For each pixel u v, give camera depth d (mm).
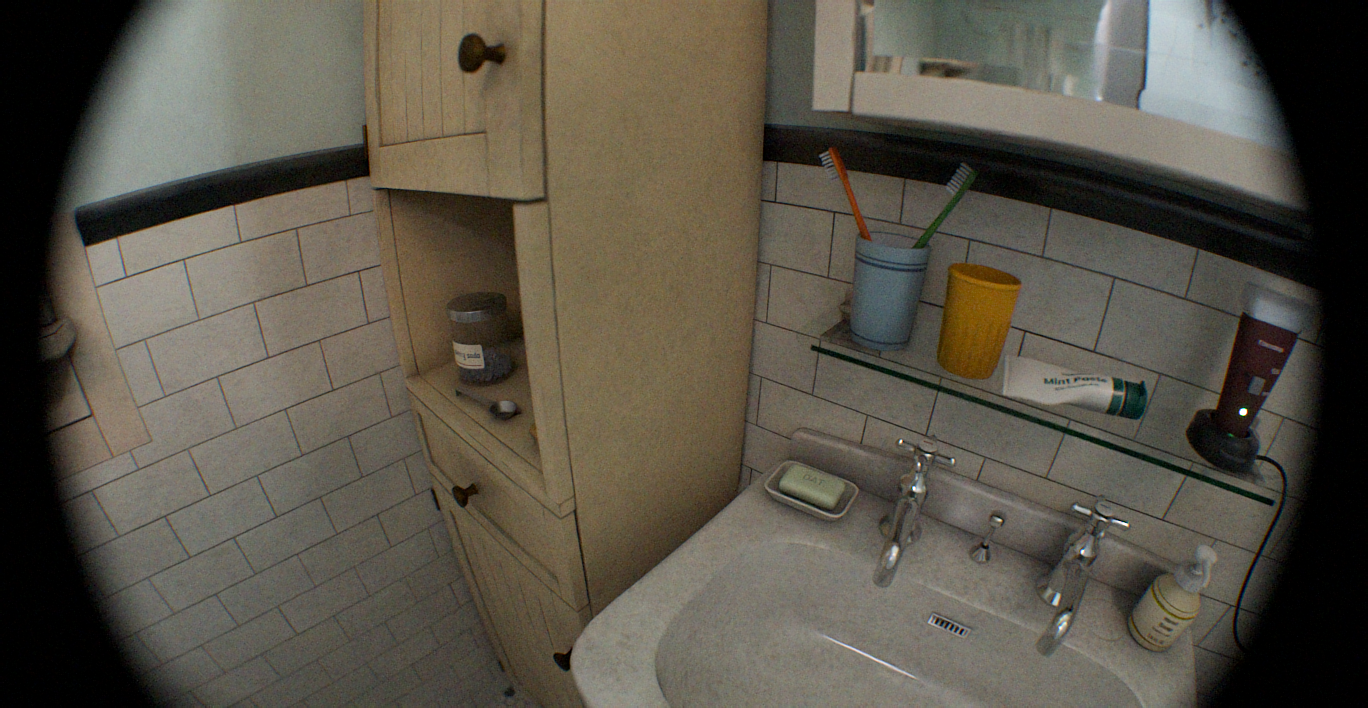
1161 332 331
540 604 603
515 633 762
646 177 413
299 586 585
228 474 481
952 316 390
